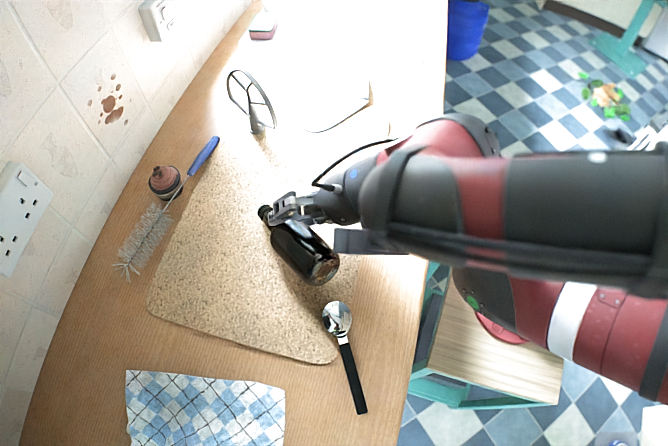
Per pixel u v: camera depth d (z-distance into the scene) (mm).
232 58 867
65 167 508
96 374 508
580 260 169
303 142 719
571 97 2132
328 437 474
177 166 702
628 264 152
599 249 167
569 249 179
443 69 842
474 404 1033
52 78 430
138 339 539
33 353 484
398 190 256
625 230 155
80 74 484
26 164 426
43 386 491
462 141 313
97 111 549
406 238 249
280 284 581
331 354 528
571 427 1205
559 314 314
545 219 184
